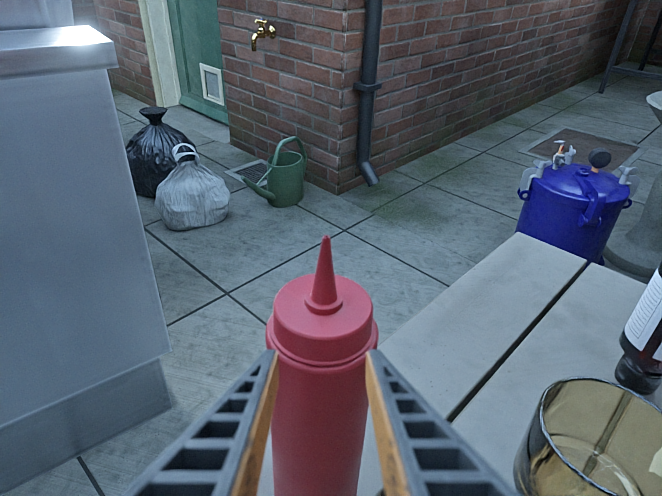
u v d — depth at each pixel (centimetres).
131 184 87.2
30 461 103.2
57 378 97.3
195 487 8.8
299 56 206.0
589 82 420.0
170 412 121.7
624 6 419.9
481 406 36.9
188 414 121.4
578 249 155.6
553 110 348.2
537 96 359.2
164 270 171.7
